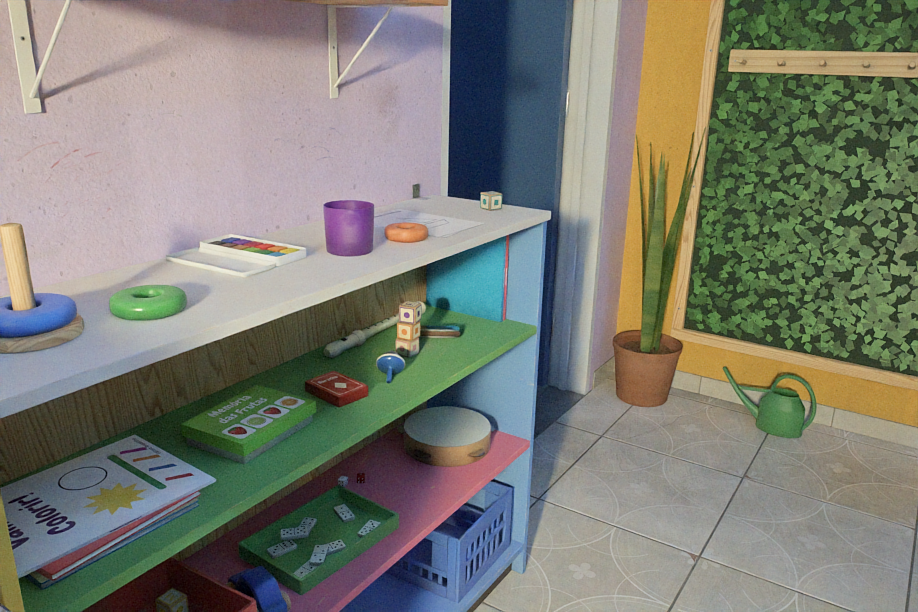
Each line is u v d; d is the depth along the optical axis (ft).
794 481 7.513
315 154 4.557
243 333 4.303
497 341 5.059
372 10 4.735
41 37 3.094
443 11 5.360
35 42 3.078
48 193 3.243
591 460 7.813
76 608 2.616
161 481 3.202
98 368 2.479
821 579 6.097
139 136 3.552
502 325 5.360
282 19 4.140
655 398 8.972
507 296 5.448
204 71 3.784
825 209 8.062
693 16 8.334
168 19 3.561
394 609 5.229
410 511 4.755
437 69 5.431
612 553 6.355
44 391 2.337
